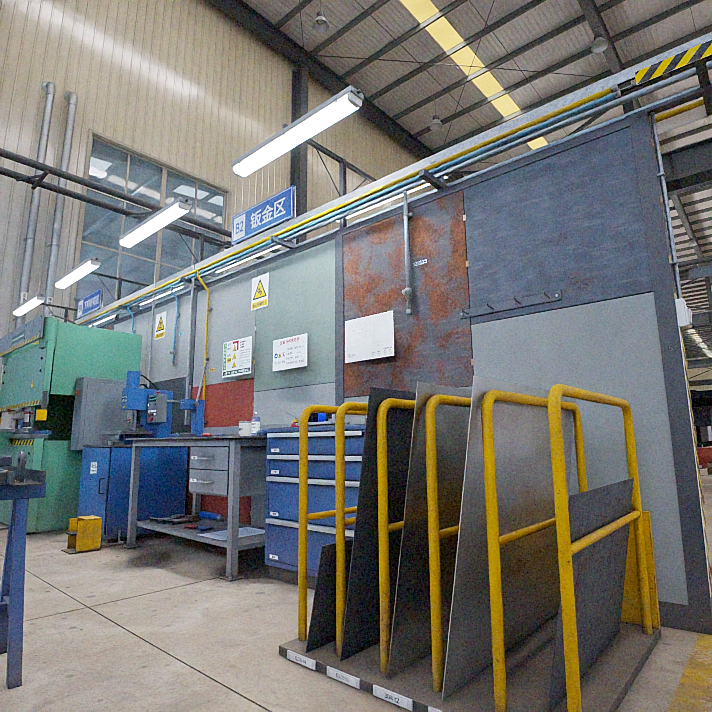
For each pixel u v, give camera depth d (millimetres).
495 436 1619
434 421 1627
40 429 5682
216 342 4635
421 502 1672
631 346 2266
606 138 2461
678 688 1509
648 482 2147
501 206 2815
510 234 2755
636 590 1987
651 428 2168
